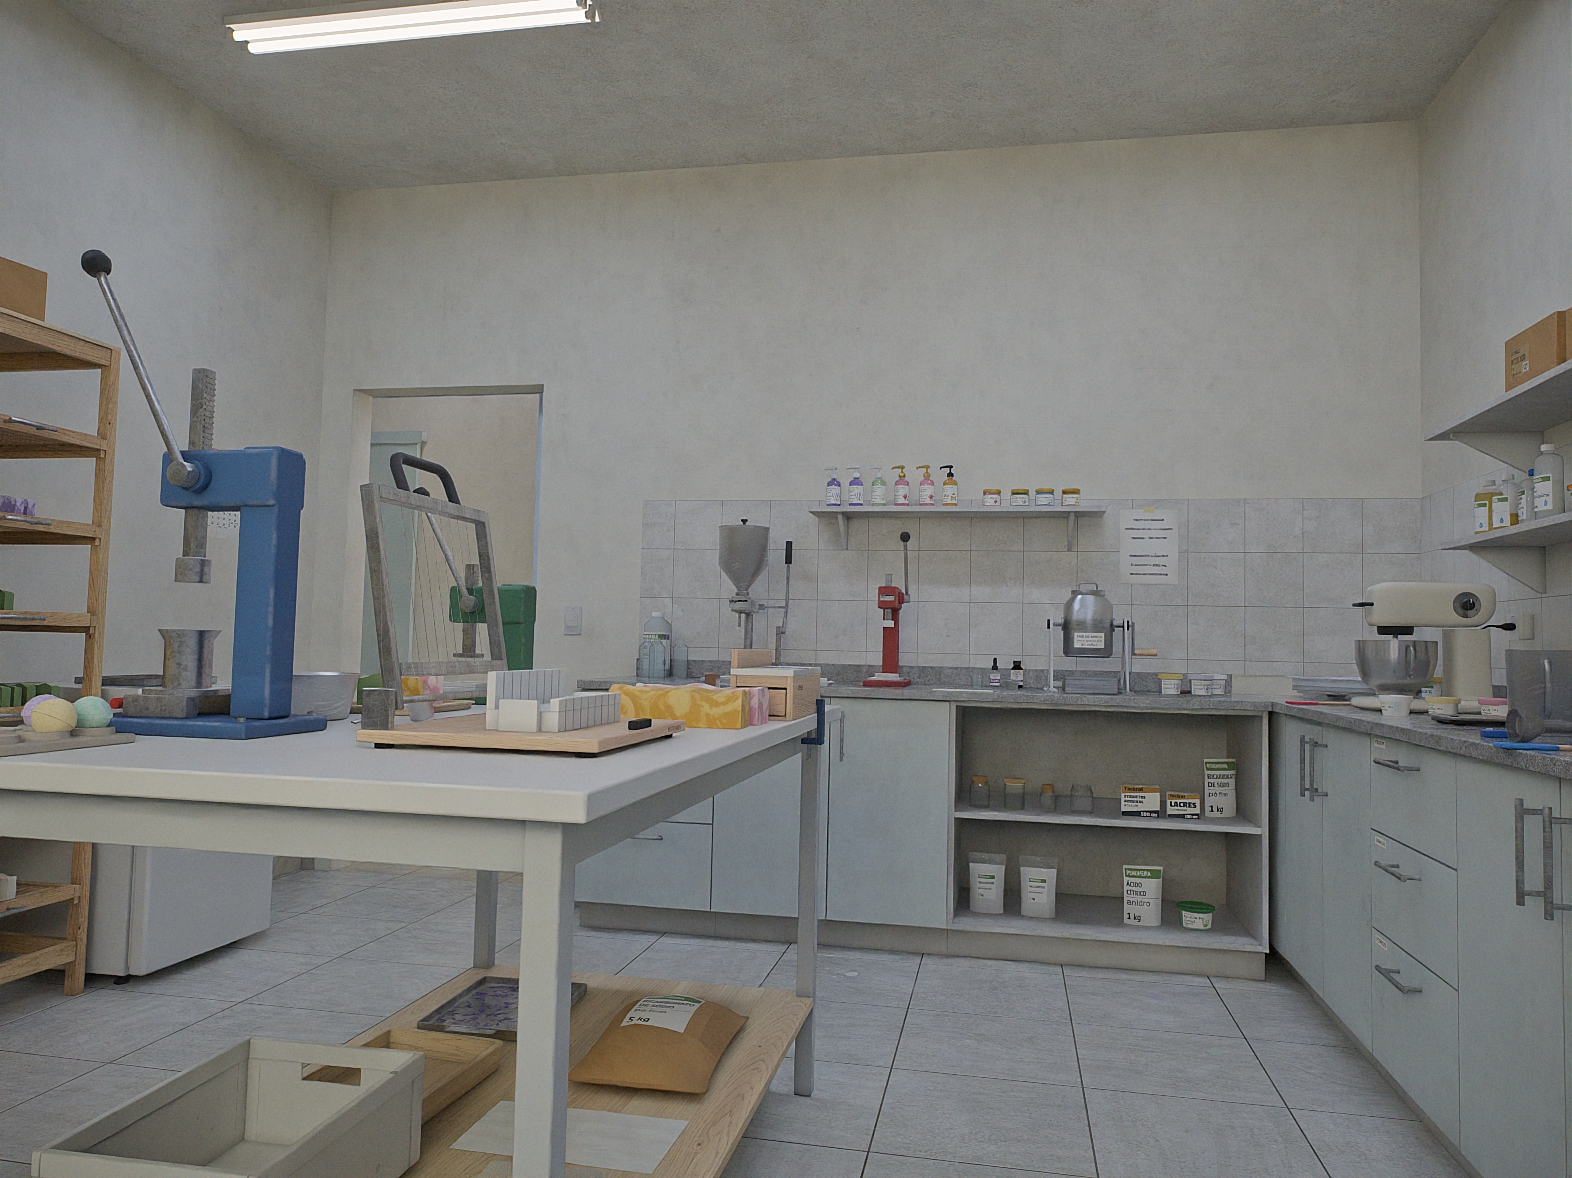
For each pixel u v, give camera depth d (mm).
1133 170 4190
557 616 4550
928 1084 2551
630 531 4508
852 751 3656
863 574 4299
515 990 2466
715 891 3720
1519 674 2150
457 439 6171
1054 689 3793
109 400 3110
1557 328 2501
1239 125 4074
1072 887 4055
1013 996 3212
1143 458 4119
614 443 4545
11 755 1189
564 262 4639
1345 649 3935
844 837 3644
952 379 4281
